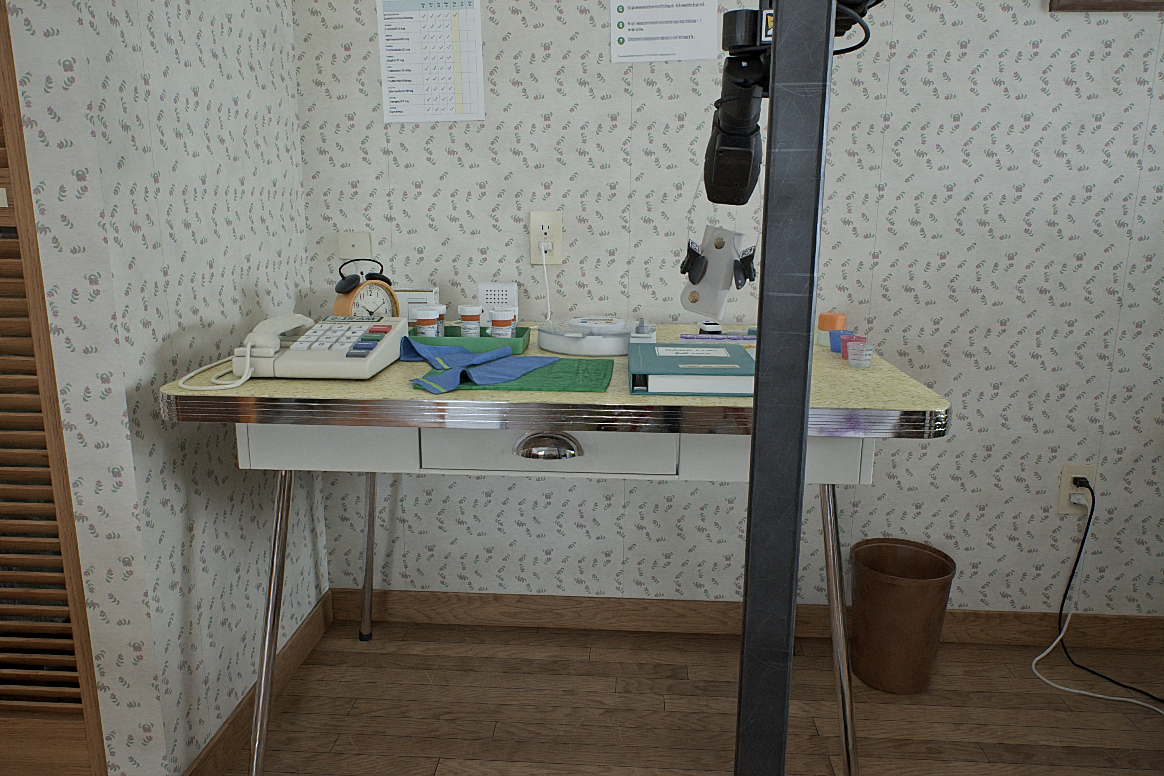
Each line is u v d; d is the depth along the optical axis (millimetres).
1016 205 1712
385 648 1877
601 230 1775
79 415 1185
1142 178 1687
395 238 1805
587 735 1577
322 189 1792
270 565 1288
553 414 1098
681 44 1684
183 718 1345
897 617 1666
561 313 1818
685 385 1137
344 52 1729
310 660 1826
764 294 556
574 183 1757
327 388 1162
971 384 1797
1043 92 1663
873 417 1072
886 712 1654
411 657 1841
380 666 1804
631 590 1948
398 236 1804
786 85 526
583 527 1921
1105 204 1702
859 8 720
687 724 1612
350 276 1443
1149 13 1621
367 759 1506
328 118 1759
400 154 1766
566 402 1096
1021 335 1768
